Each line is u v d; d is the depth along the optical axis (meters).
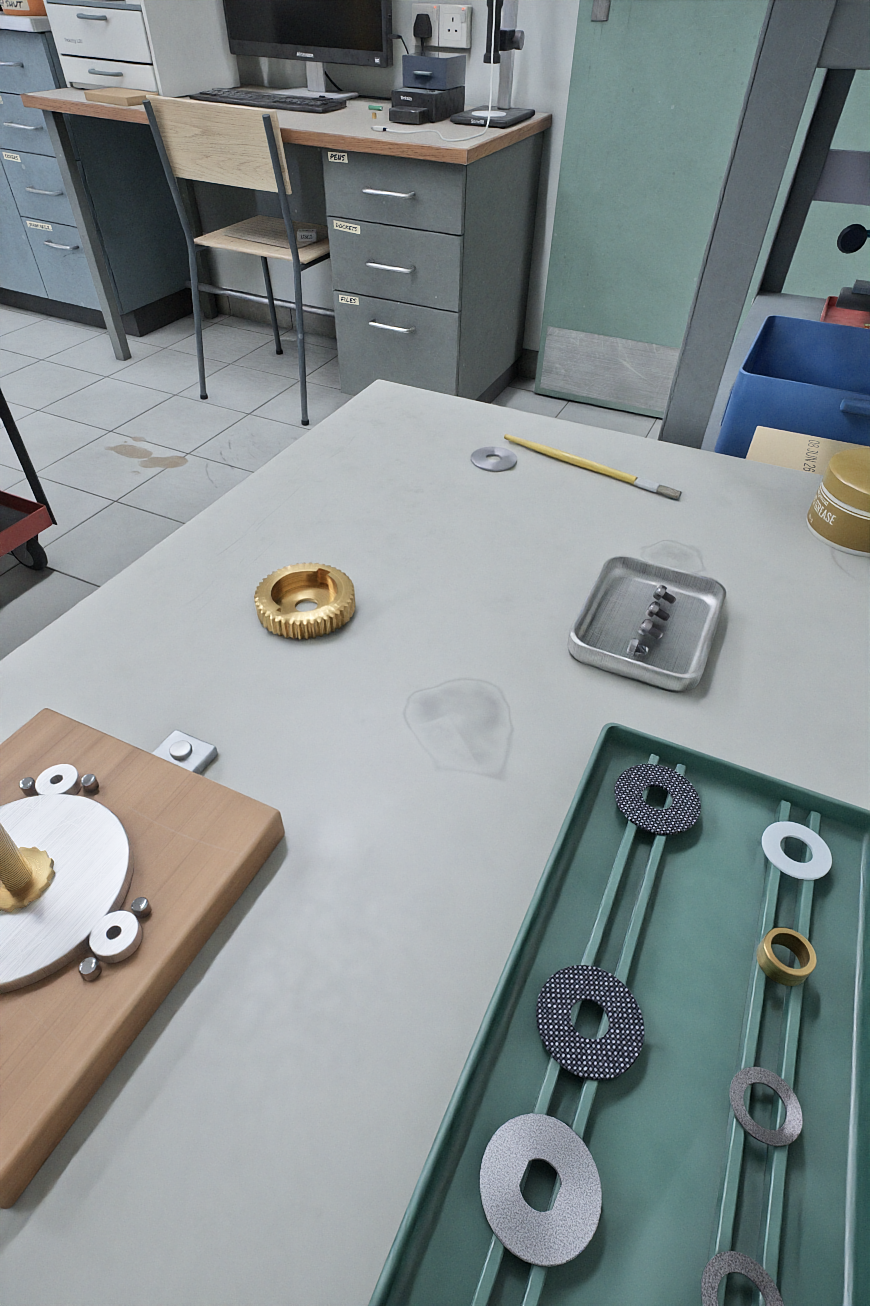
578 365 2.377
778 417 0.703
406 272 1.933
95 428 2.270
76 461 2.120
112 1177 0.222
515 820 0.314
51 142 2.217
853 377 0.810
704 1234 0.212
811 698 0.371
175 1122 0.232
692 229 2.018
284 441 2.234
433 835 0.308
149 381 2.528
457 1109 0.223
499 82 1.980
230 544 0.460
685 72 1.825
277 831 0.298
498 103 2.010
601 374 2.364
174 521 1.905
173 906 0.265
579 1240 0.203
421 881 0.293
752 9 1.712
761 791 0.319
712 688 0.374
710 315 0.522
